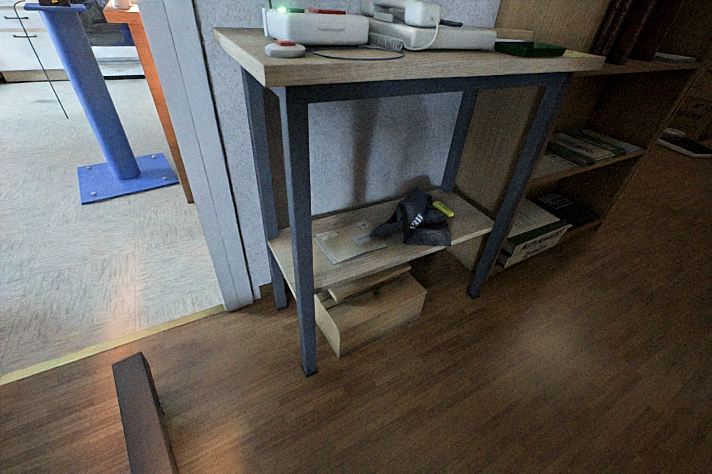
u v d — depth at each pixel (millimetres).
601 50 825
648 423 832
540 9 787
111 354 877
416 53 508
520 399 858
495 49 601
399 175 1070
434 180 1171
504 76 606
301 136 468
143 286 1073
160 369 854
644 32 987
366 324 888
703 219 1701
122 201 1452
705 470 753
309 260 620
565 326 1065
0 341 884
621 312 1132
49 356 860
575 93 1275
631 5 837
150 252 1204
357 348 939
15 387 792
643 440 798
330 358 917
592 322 1087
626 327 1080
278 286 974
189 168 716
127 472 675
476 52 573
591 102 1370
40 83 2745
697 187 2018
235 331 963
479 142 1055
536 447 768
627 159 1358
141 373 696
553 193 1621
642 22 839
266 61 376
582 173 1531
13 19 2466
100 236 1254
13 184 1498
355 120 871
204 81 637
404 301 937
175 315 992
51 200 1420
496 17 892
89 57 1289
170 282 1095
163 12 550
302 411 796
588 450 771
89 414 756
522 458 747
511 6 847
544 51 579
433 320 1049
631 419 837
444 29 522
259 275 1013
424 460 730
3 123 2035
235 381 843
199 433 741
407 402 832
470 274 1235
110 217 1354
